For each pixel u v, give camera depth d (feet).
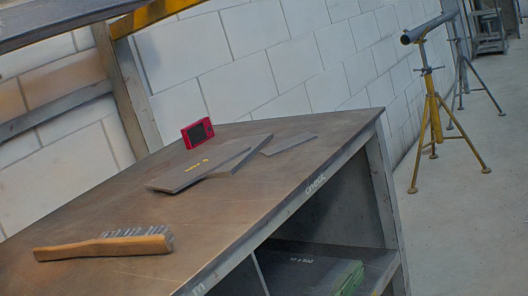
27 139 3.171
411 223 6.683
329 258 3.232
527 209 5.726
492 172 7.248
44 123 3.305
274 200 2.062
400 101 9.292
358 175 3.340
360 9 8.014
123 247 1.888
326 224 3.754
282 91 5.900
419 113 10.287
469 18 17.282
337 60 7.138
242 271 2.075
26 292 1.783
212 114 4.871
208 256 1.715
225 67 5.062
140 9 3.180
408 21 10.195
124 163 3.947
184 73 4.567
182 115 4.534
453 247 5.653
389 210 3.222
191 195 2.468
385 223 3.293
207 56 4.840
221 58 5.015
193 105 4.660
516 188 6.409
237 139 3.237
